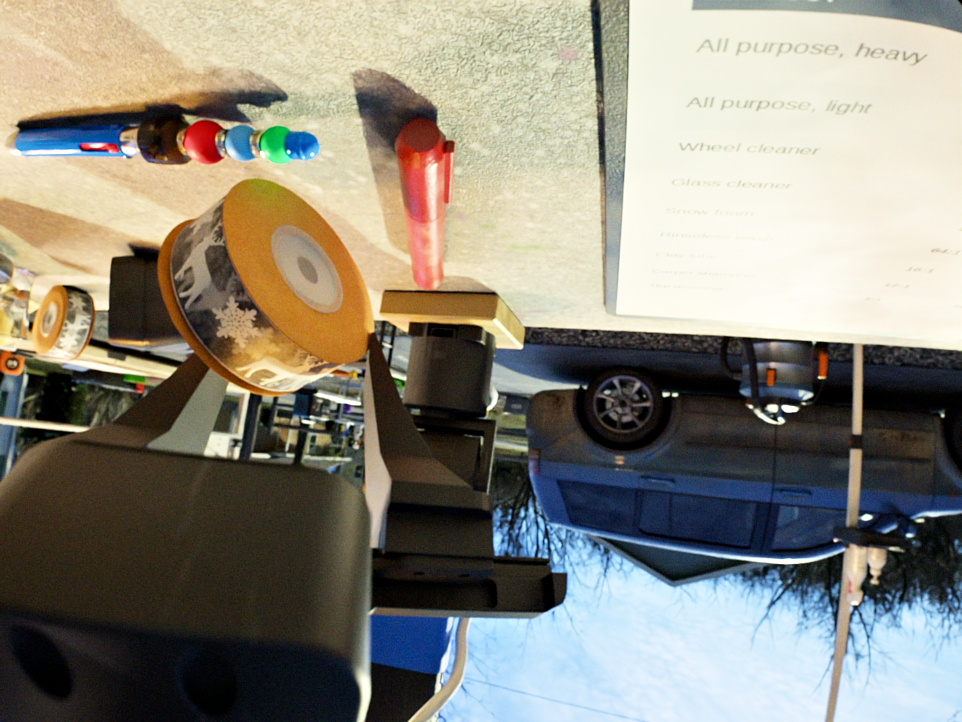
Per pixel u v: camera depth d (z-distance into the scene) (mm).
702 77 122
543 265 275
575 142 165
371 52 135
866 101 117
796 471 3720
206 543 52
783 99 124
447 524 138
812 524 4903
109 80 154
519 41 125
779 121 132
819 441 3725
